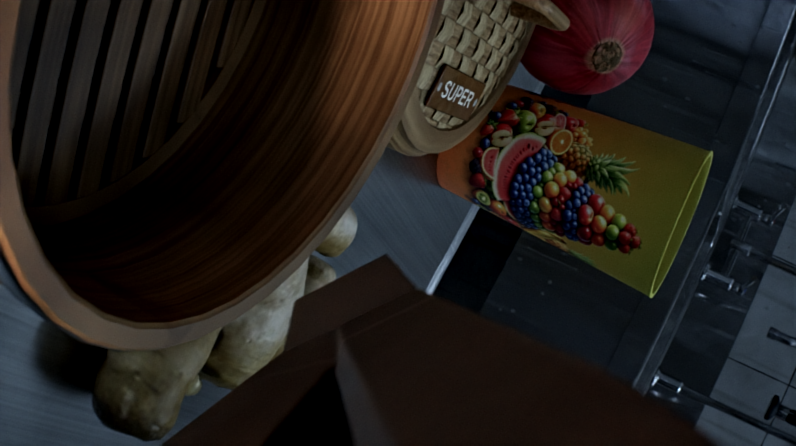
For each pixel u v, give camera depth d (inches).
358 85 9.75
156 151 9.63
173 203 9.37
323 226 9.22
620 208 16.50
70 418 10.88
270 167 9.66
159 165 9.78
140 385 10.44
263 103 10.05
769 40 66.74
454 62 13.79
